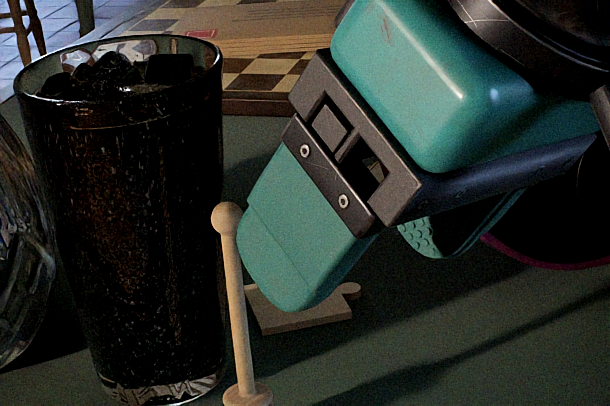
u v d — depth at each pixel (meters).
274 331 0.539
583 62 0.292
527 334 0.520
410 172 0.304
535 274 0.571
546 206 0.539
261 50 0.901
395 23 0.298
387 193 0.311
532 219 0.537
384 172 0.504
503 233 0.530
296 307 0.352
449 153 0.297
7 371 0.524
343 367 0.508
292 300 0.352
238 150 0.755
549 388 0.479
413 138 0.301
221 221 0.413
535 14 0.292
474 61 0.289
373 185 0.326
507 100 0.290
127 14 1.104
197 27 0.941
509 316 0.536
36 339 0.549
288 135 0.335
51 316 0.569
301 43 0.900
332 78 0.318
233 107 0.813
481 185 0.332
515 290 0.558
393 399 0.482
